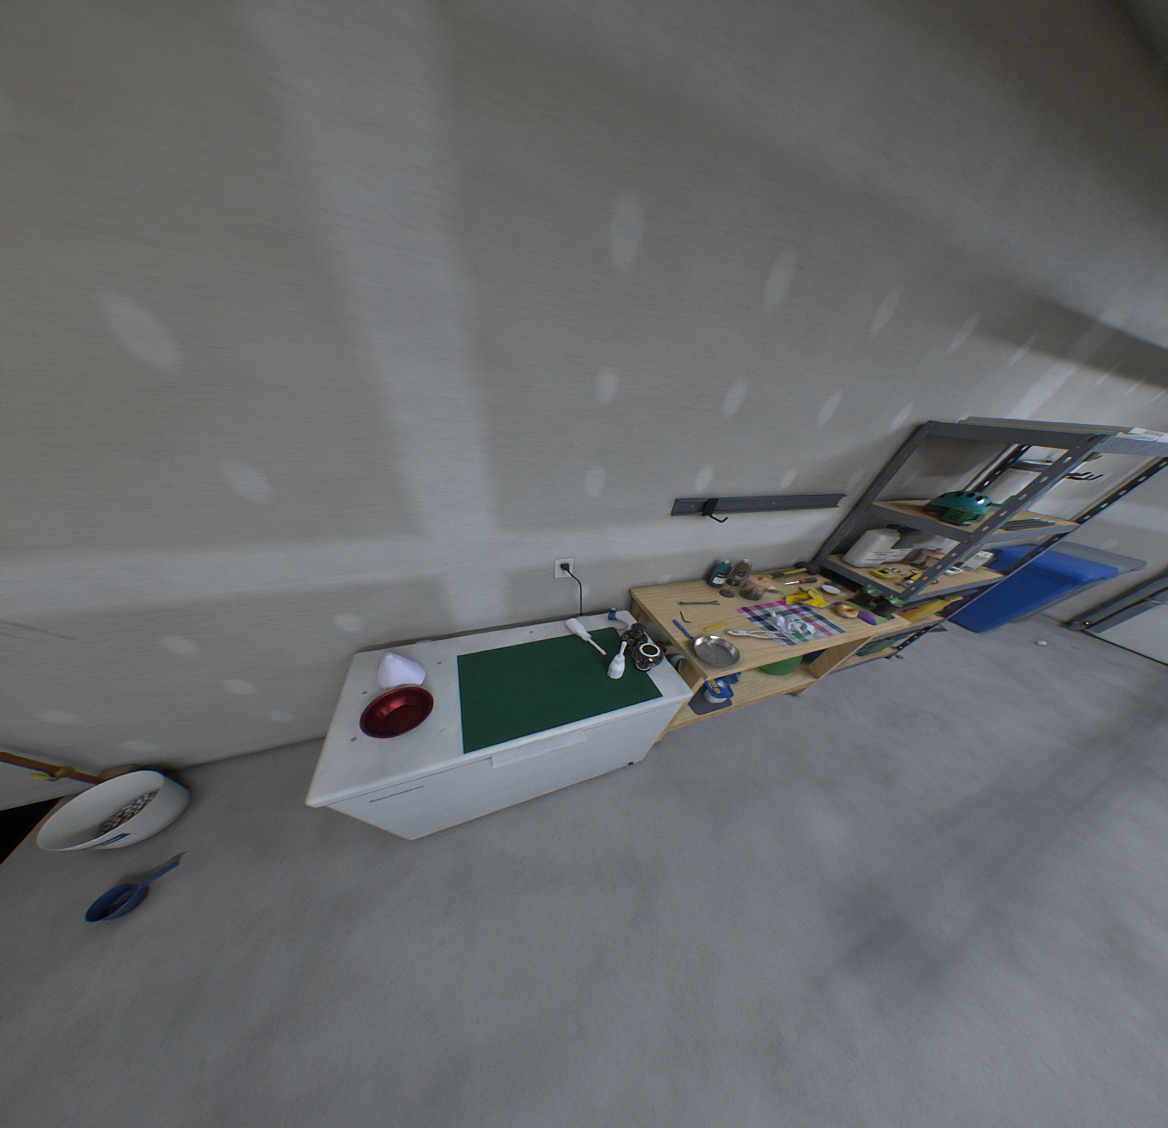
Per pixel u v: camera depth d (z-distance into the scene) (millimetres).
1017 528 1261
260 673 1081
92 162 405
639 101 508
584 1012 869
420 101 448
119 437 584
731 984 932
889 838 1293
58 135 388
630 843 1207
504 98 467
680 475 1064
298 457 692
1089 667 2382
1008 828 1362
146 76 381
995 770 1592
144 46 369
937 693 2021
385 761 735
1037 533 1340
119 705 989
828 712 1820
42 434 551
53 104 375
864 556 1576
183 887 1011
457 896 1045
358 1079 760
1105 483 2452
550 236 581
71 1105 707
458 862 1119
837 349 925
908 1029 888
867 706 1882
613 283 656
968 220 792
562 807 1293
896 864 1218
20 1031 778
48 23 347
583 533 1106
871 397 1093
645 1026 857
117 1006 818
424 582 1034
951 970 991
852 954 1004
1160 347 1432
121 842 1045
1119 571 2292
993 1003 941
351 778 699
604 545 1180
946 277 878
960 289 917
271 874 1054
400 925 979
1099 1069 857
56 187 409
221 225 466
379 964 911
